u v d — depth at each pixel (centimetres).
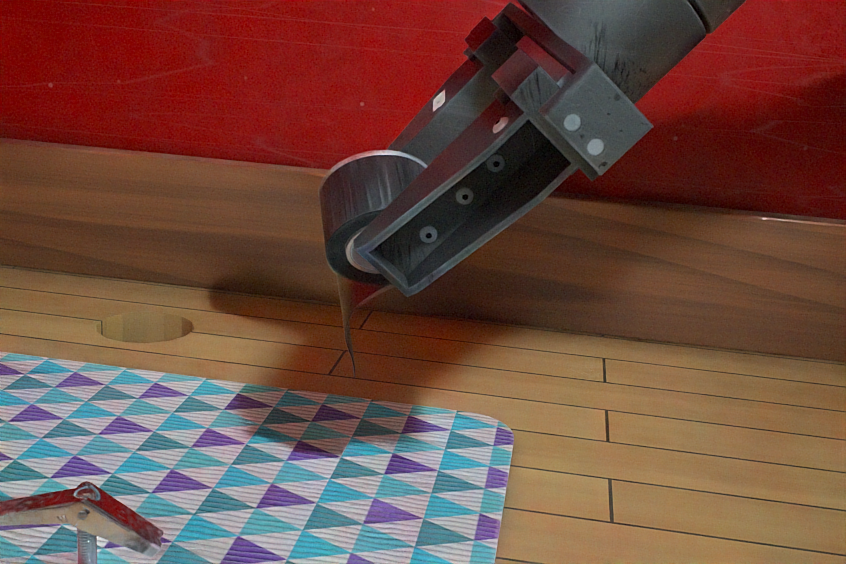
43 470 44.3
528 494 46.1
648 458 50.6
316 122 69.9
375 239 33.4
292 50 68.8
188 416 50.6
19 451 45.8
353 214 35.1
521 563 40.5
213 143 71.5
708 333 67.1
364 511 42.7
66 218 72.5
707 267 65.9
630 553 41.8
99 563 37.8
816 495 47.9
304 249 70.2
